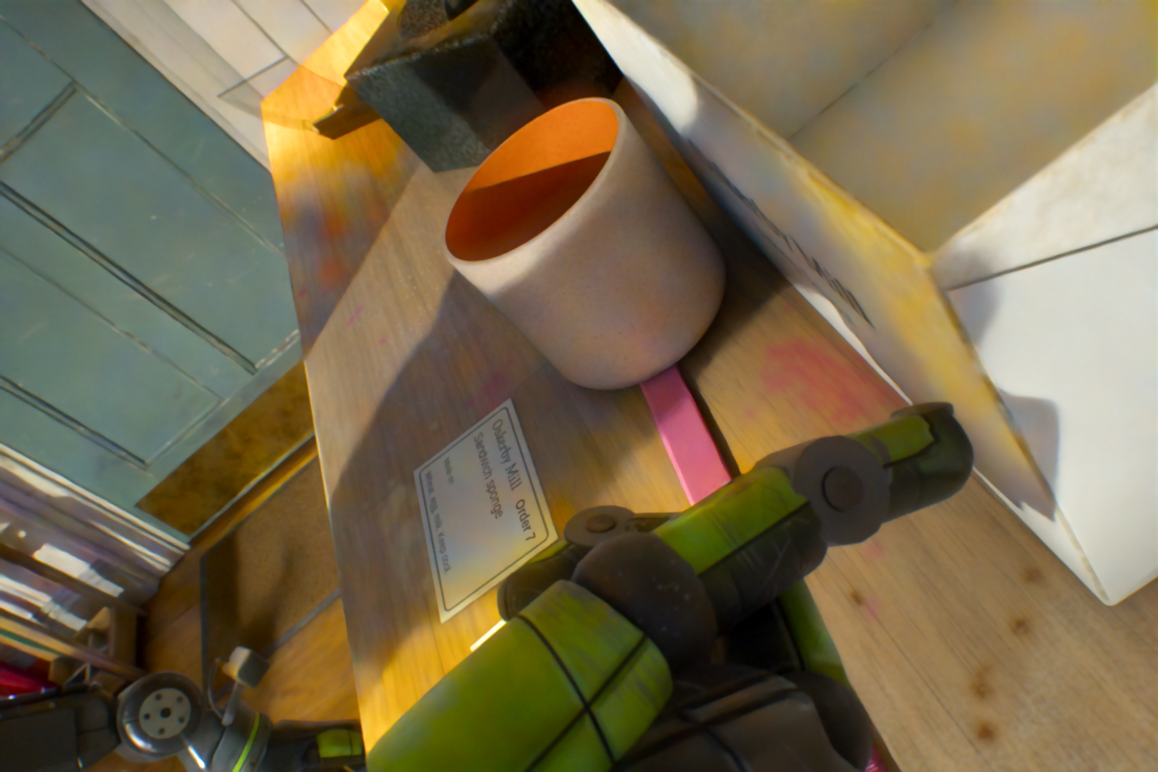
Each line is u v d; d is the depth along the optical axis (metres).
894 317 0.195
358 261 0.571
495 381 0.415
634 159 0.310
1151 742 0.200
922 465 0.148
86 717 0.722
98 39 1.718
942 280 0.144
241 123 1.863
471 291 0.472
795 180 0.185
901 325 0.195
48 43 1.698
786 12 0.355
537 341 0.341
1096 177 0.141
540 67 0.466
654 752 0.117
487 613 0.335
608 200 0.301
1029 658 0.223
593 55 0.490
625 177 0.305
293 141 0.779
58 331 1.998
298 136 0.779
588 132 0.353
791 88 0.374
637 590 0.127
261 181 1.949
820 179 0.167
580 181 0.373
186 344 2.090
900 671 0.238
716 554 0.134
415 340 0.476
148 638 2.255
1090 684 0.212
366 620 0.372
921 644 0.239
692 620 0.129
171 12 1.714
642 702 0.121
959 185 0.318
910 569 0.252
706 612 0.131
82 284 1.947
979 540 0.246
